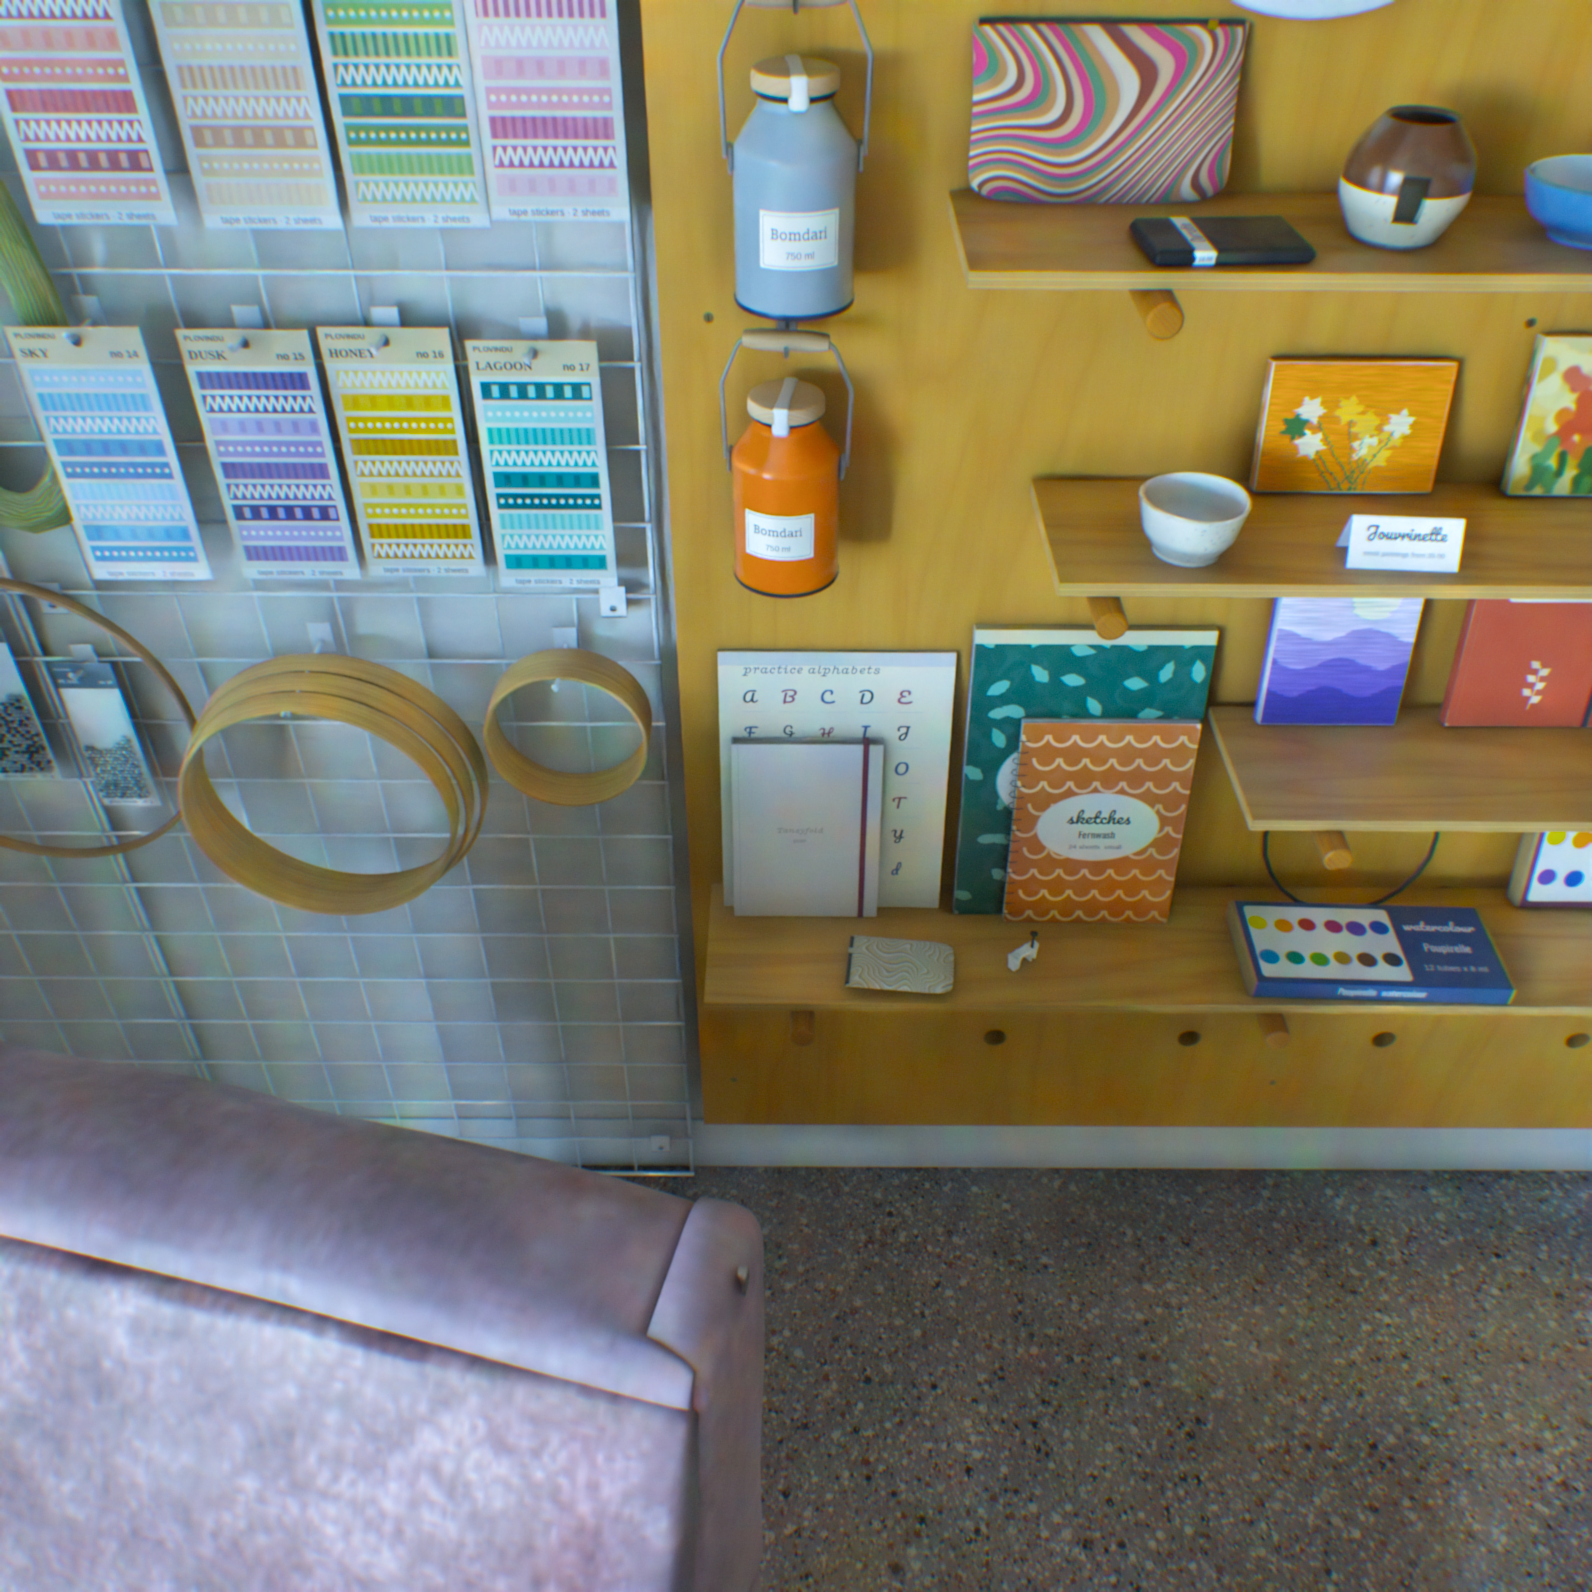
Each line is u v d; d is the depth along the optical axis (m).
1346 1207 1.904
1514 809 1.255
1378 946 1.426
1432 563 1.105
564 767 1.510
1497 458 1.221
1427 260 0.959
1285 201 1.055
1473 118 1.048
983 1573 1.545
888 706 1.372
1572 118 1.048
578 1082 1.841
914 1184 1.928
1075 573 1.101
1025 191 1.040
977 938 1.462
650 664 1.426
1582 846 1.461
